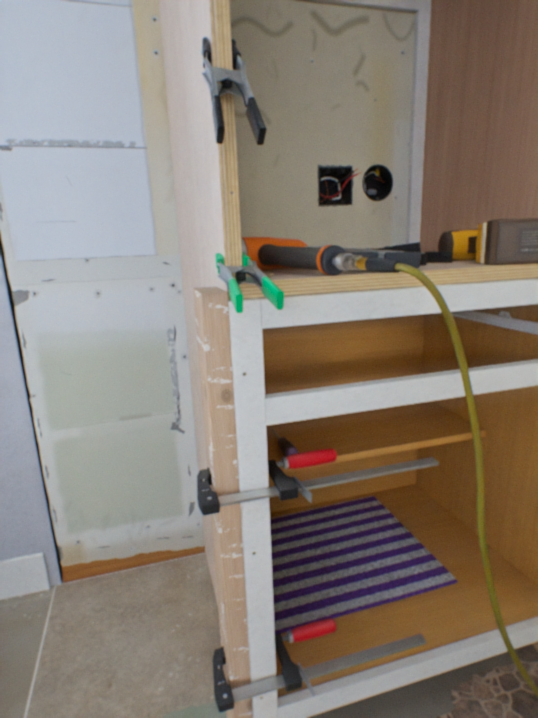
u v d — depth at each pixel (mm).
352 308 679
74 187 1127
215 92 527
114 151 1133
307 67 1212
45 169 1101
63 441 1269
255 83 1185
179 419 1348
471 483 1292
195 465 1398
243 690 779
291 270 851
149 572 1403
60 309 1186
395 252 695
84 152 1115
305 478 1442
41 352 1198
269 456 1109
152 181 1173
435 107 1270
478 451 608
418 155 1337
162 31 1067
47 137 1087
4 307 1148
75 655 1126
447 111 1226
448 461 1384
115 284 1208
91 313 1209
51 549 1335
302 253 719
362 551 1236
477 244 821
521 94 996
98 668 1089
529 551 1112
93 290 1197
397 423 1275
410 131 1330
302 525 1359
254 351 652
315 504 1471
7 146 1069
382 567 1174
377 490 1533
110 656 1120
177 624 1207
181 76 843
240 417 671
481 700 979
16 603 1301
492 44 1057
